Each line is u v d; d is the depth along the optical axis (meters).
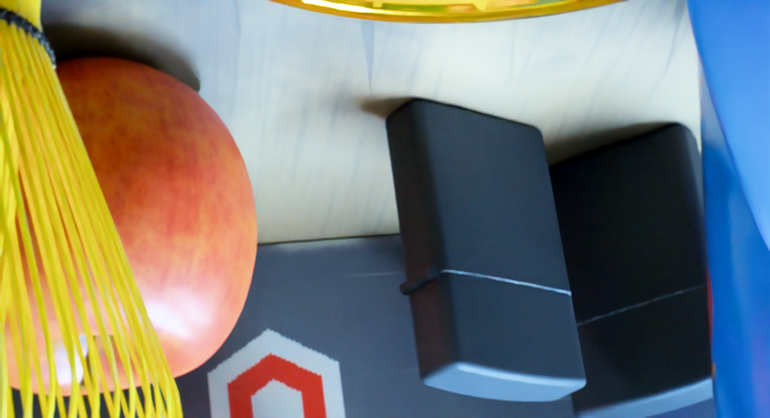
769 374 0.279
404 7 0.220
